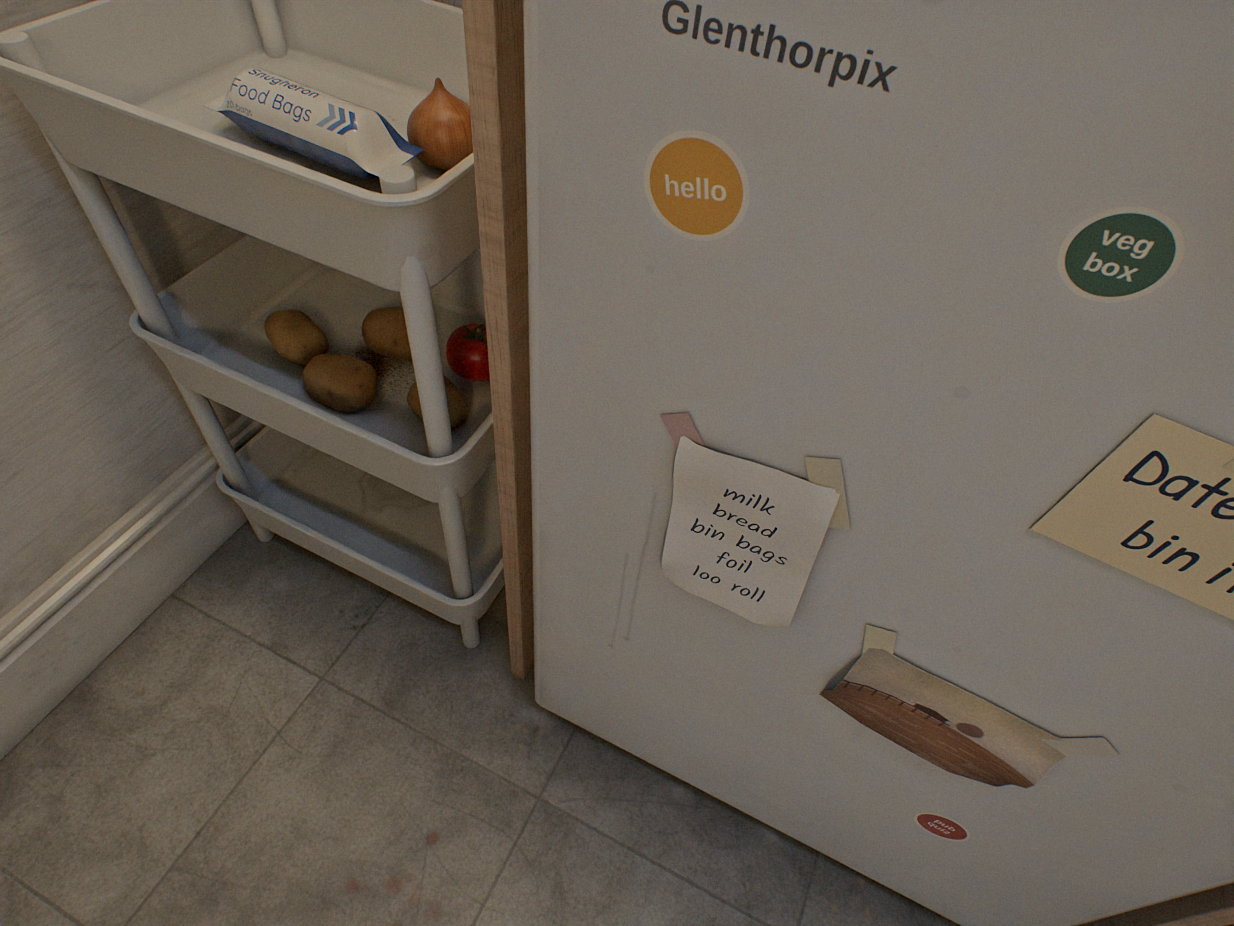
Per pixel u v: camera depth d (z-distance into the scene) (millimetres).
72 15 574
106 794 793
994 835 584
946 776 555
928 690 482
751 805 769
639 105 301
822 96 268
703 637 574
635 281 364
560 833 805
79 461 772
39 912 722
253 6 696
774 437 395
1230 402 277
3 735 795
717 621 549
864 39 250
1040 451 328
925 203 277
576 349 416
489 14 340
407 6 655
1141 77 224
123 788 798
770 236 315
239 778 814
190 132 473
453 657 925
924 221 282
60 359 711
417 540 967
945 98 251
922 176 271
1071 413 309
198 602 945
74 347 720
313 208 480
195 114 645
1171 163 235
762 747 662
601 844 801
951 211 275
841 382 351
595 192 339
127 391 793
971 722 485
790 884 791
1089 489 328
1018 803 536
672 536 488
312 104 568
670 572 518
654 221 336
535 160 343
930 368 324
